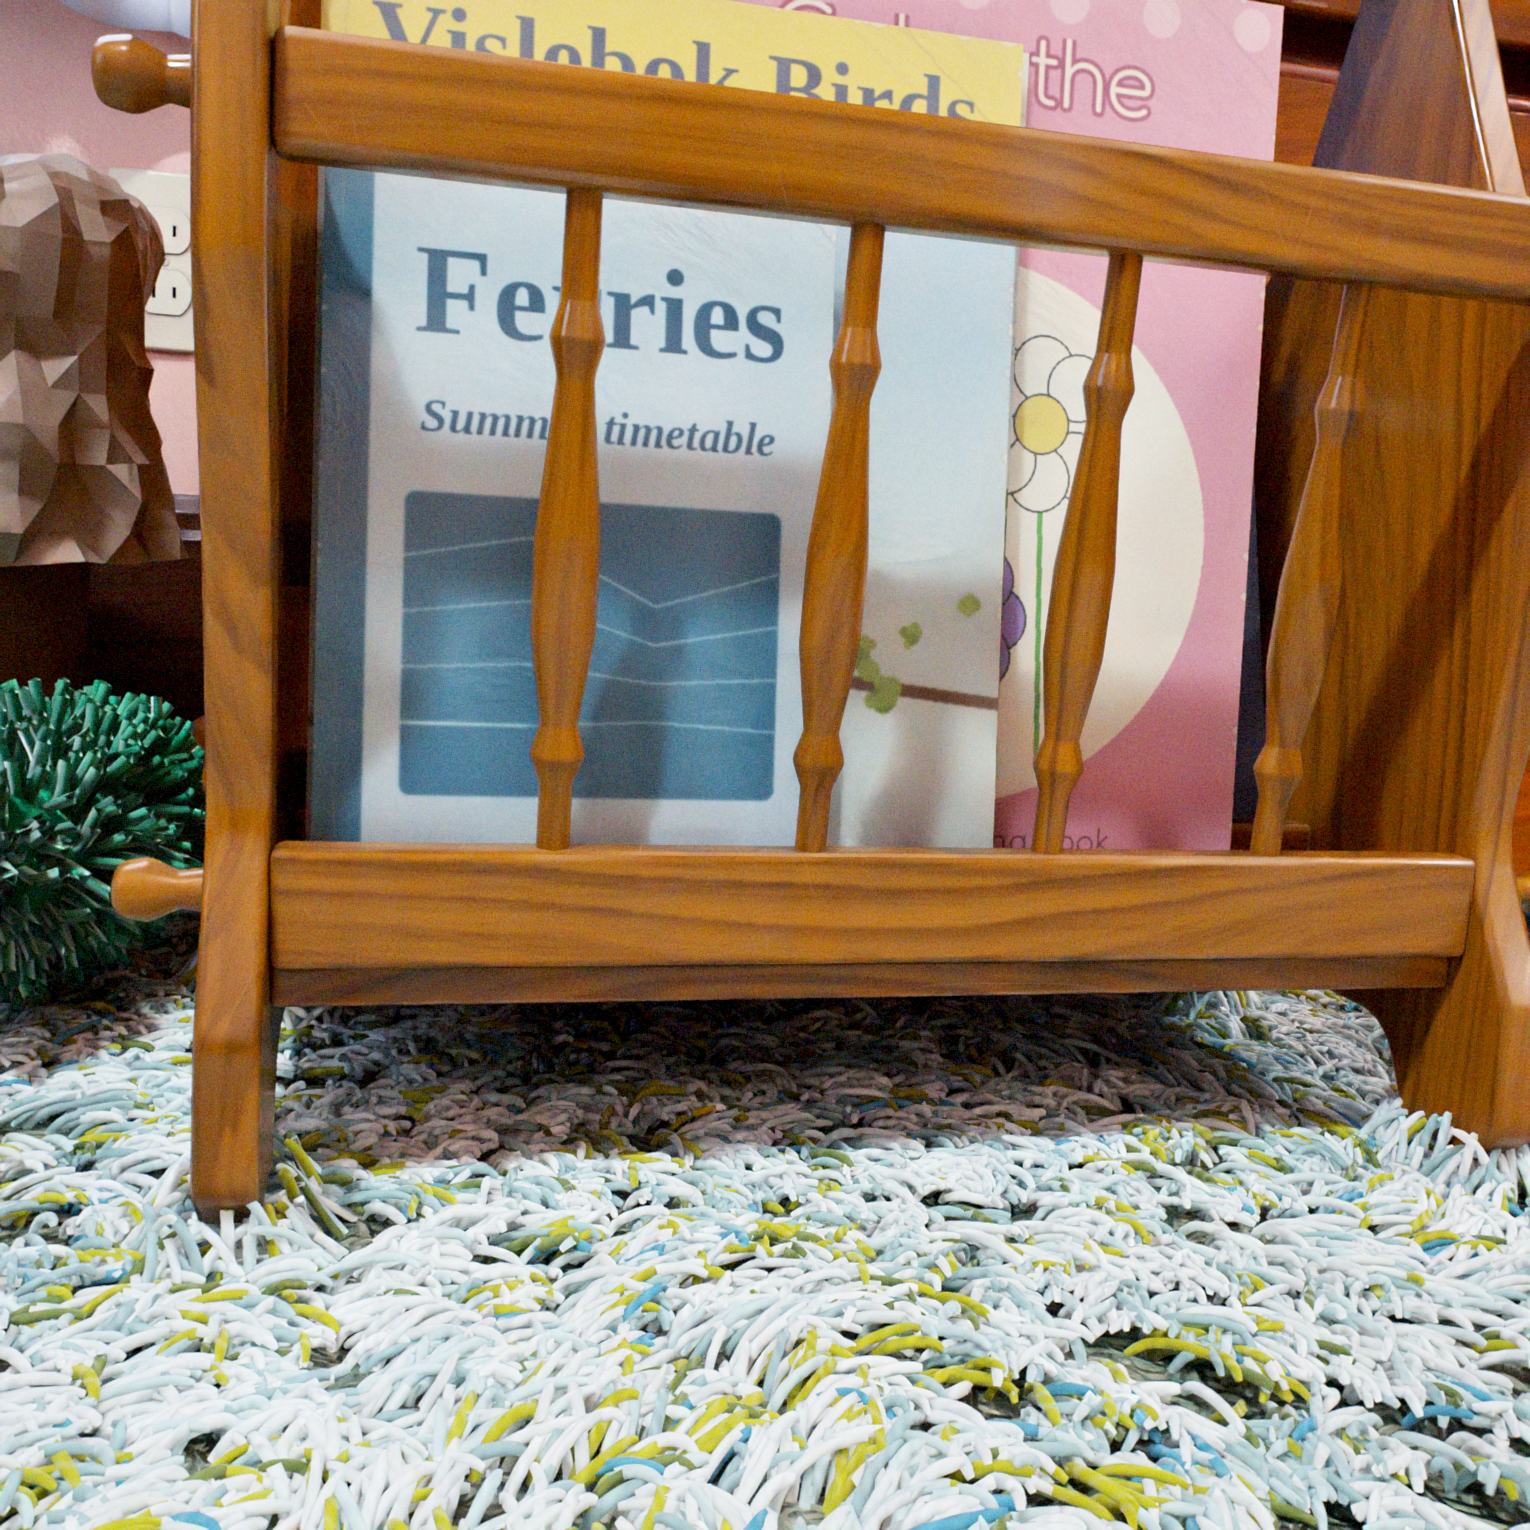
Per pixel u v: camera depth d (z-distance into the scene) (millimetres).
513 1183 411
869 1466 294
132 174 958
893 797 451
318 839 394
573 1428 299
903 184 366
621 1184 419
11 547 629
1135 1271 388
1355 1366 349
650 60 423
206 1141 357
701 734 417
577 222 353
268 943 376
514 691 404
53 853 486
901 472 447
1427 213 401
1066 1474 306
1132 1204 427
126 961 554
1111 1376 332
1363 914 452
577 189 351
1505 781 461
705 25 427
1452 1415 328
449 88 338
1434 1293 384
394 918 381
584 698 409
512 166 344
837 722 400
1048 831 424
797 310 420
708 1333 347
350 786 395
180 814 571
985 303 452
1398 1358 347
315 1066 503
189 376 990
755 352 417
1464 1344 373
